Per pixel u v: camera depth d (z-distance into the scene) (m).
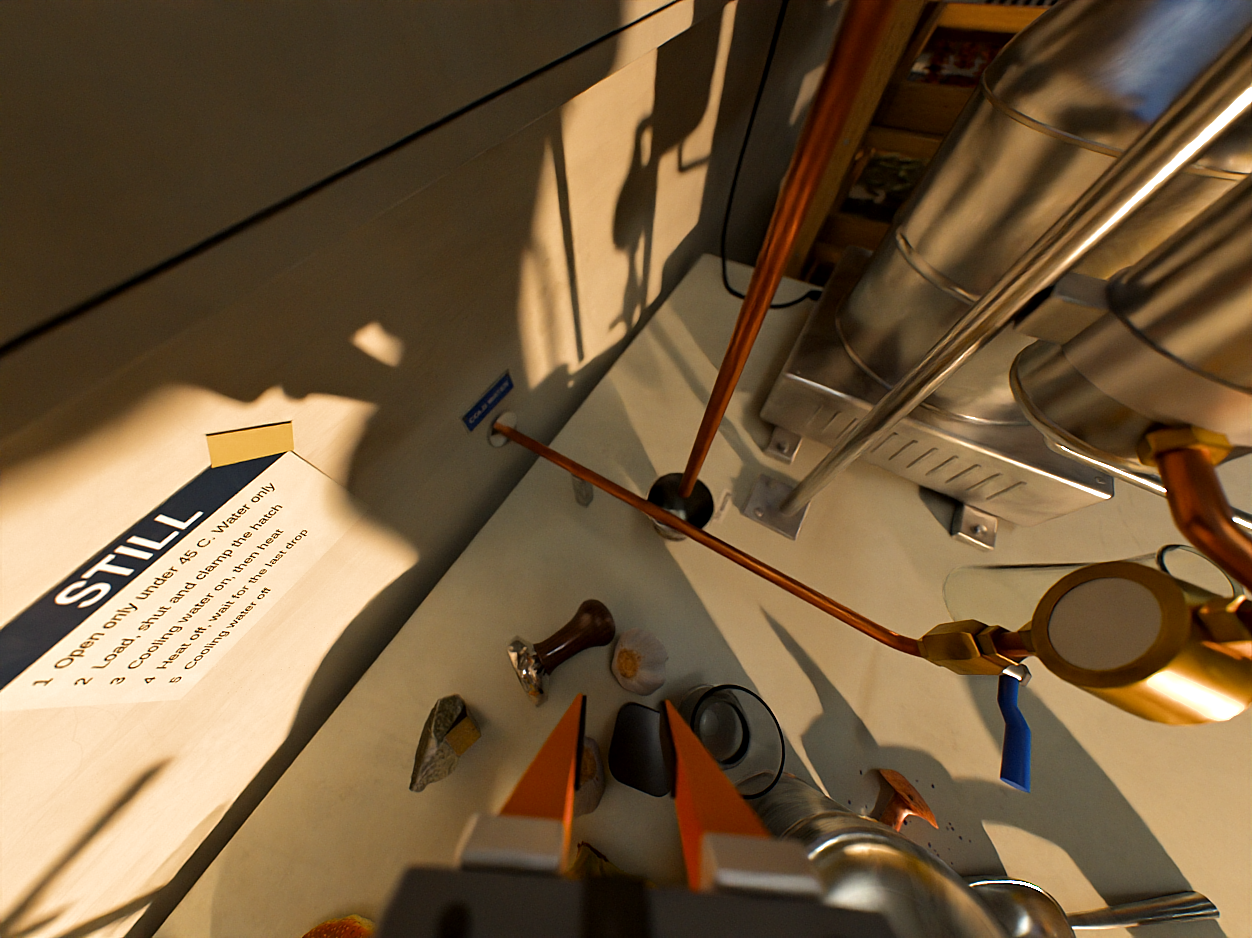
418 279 0.236
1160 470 0.145
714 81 0.453
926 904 0.169
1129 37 0.195
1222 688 0.129
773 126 0.747
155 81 0.098
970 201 0.263
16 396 0.102
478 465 0.388
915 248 0.309
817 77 0.873
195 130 0.107
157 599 0.190
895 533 0.388
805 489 0.348
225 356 0.171
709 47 0.408
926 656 0.249
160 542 0.181
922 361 0.214
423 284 0.241
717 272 0.630
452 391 0.307
